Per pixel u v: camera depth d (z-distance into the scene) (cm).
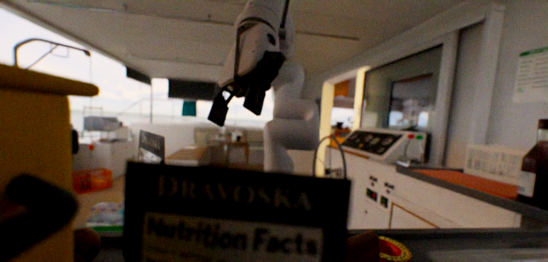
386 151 168.5
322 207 10.8
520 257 40.9
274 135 61.2
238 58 32.8
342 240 10.9
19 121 10.7
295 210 11.0
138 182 11.7
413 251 41.3
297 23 203.8
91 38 280.9
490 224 76.9
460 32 158.9
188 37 257.0
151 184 11.7
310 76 434.5
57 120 12.9
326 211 10.8
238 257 10.6
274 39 34.0
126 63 401.9
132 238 11.8
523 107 122.0
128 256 12.0
